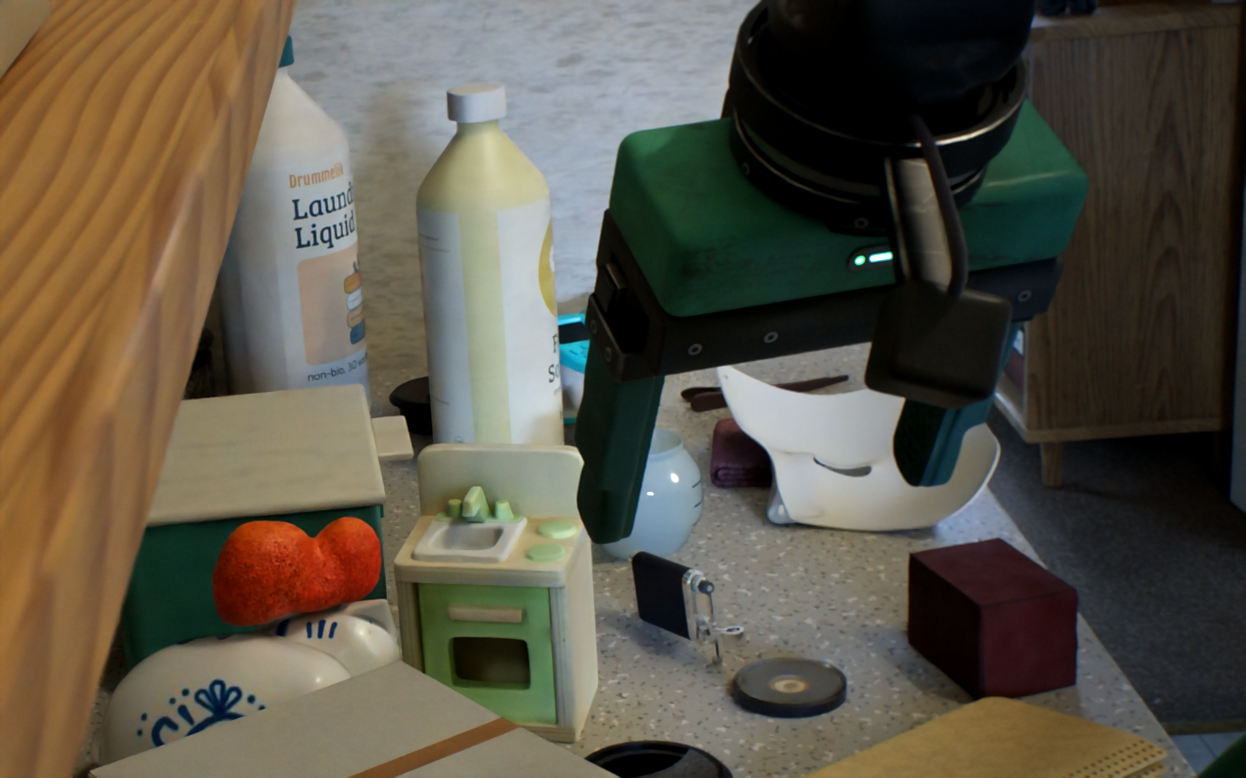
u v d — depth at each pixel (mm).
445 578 1061
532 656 1068
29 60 459
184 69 428
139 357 256
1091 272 3529
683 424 1494
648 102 1606
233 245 1514
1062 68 3427
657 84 1601
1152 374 3577
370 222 1650
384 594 1164
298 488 1151
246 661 1008
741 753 1050
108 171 344
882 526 1285
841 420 1385
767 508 1310
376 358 1685
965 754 992
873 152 527
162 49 455
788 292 566
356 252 1538
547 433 1431
